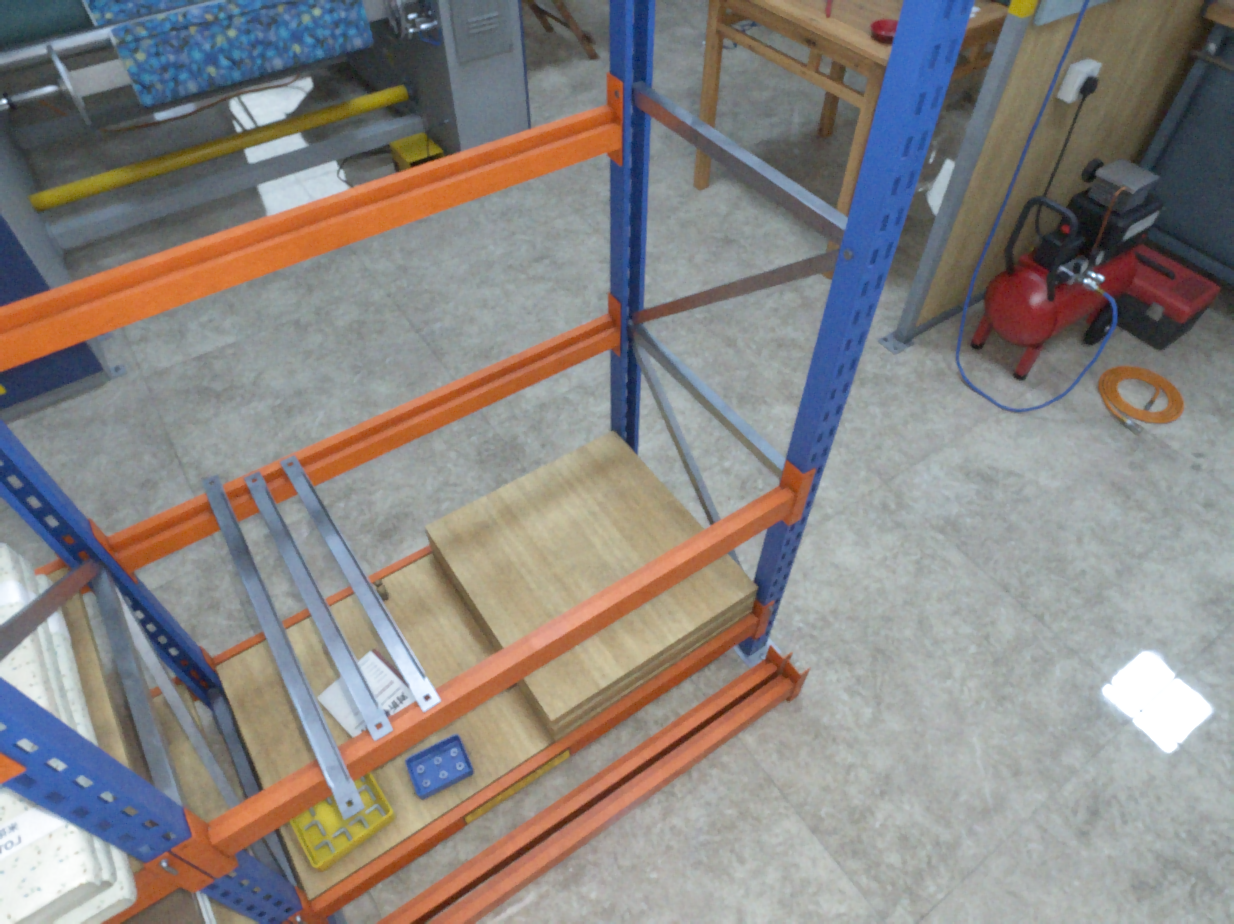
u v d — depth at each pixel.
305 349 2.544
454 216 3.015
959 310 2.659
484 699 1.194
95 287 1.026
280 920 1.298
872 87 2.269
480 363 2.506
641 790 1.590
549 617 1.606
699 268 2.819
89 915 0.921
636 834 1.626
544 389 2.434
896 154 0.893
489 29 2.740
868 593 1.988
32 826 0.888
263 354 2.528
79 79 2.242
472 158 1.226
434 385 2.443
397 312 2.660
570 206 3.061
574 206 3.061
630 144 1.356
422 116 3.165
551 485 1.820
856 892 1.559
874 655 1.881
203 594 1.975
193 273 1.069
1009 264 2.248
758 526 1.375
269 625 1.208
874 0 2.407
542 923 1.522
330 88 3.673
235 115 3.512
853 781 1.695
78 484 2.193
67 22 2.644
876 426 2.345
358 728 1.556
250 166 2.942
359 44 2.593
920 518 2.135
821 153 3.322
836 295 1.079
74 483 2.195
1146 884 1.565
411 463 2.247
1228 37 2.293
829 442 1.315
